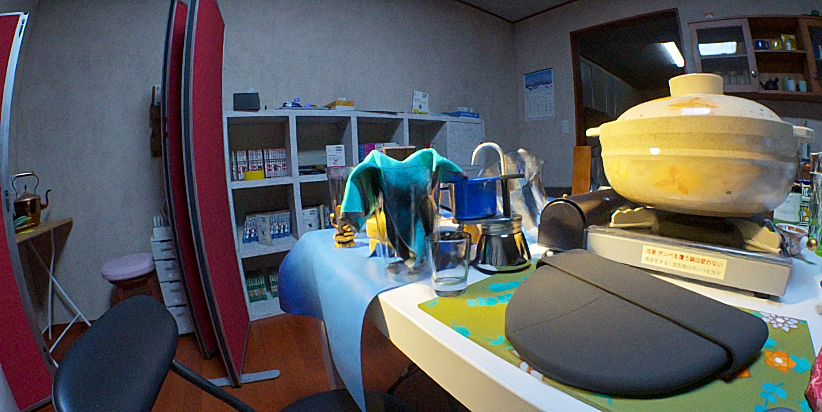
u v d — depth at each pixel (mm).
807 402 59
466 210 364
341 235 500
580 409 138
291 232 1838
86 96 1026
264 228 1563
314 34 1812
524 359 182
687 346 138
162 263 1165
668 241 277
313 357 1214
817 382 59
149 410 210
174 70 942
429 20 2328
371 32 2049
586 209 379
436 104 2466
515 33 2946
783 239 268
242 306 1339
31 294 792
